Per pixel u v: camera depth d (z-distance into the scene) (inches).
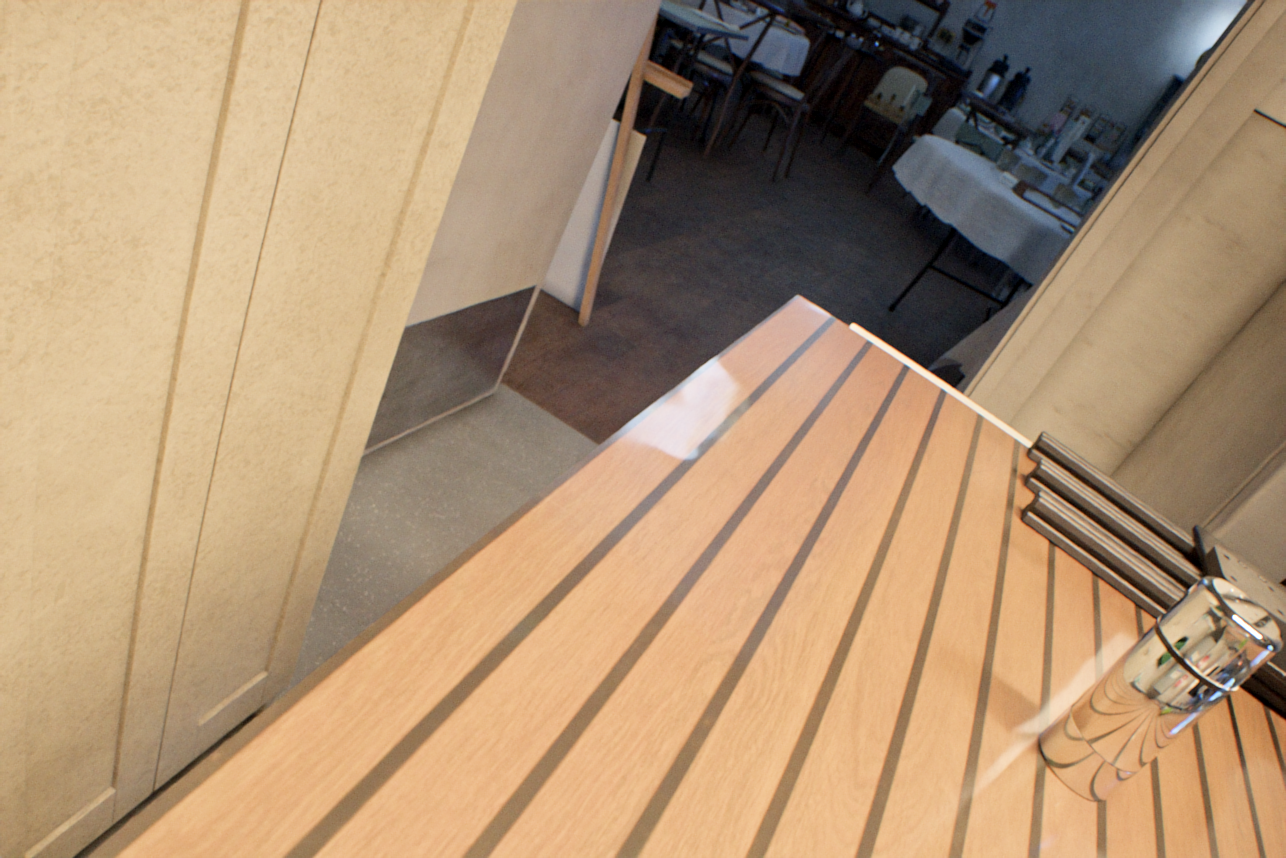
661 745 13.07
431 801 11.12
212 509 35.66
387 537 71.94
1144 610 23.28
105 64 19.46
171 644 39.50
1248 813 18.24
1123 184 57.72
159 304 26.37
